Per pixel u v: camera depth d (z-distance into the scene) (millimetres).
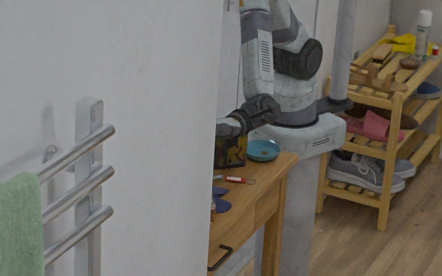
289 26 3185
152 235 1964
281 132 3345
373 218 4560
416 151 4824
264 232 3251
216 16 1989
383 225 4463
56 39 1550
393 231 4476
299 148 3349
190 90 1965
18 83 1494
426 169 4974
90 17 1616
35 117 1549
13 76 1480
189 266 2139
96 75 1668
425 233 4475
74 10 1574
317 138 3371
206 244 2188
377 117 4431
